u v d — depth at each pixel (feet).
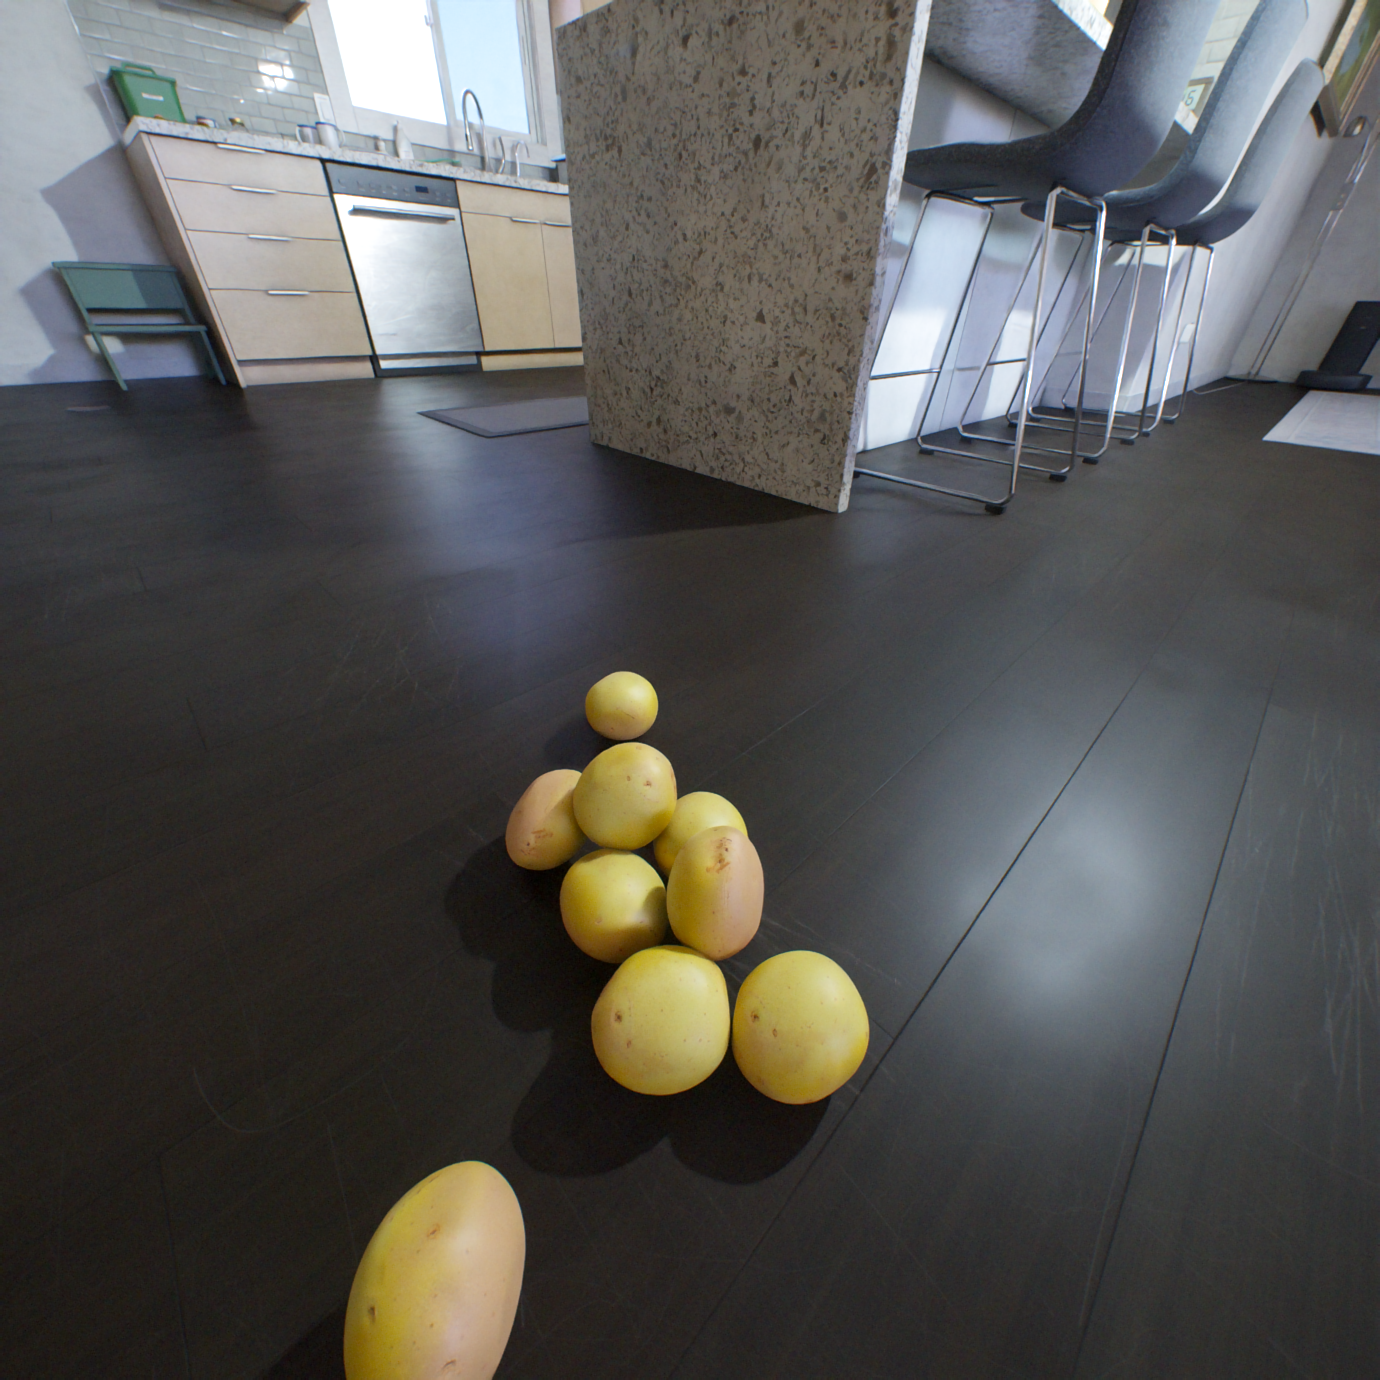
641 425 5.296
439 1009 1.223
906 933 1.396
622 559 3.331
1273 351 13.013
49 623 2.558
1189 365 7.349
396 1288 0.699
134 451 5.189
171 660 2.330
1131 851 1.623
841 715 2.125
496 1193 0.816
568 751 1.923
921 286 5.391
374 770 1.825
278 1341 0.833
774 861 1.566
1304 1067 1.168
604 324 5.129
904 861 1.576
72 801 1.688
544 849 1.404
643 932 1.230
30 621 2.569
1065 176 3.494
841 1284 0.895
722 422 4.583
